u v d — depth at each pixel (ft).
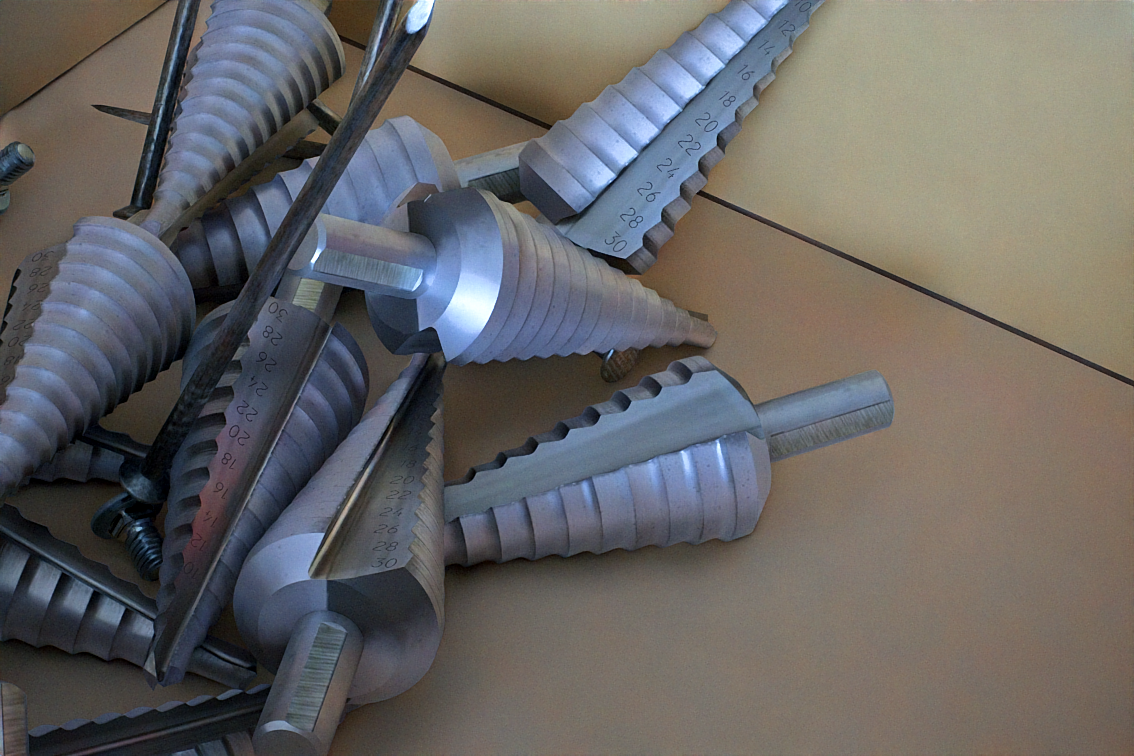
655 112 1.396
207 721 1.160
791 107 1.524
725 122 1.410
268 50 1.468
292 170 1.439
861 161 1.519
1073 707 1.292
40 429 1.166
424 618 1.155
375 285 1.262
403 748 1.214
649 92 1.399
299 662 1.118
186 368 1.309
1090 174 1.444
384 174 1.418
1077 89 1.420
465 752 1.218
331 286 1.384
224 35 1.478
